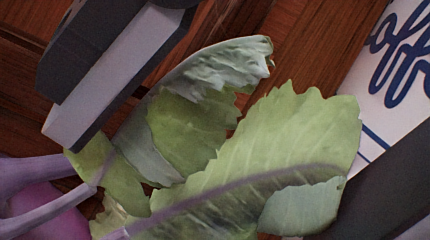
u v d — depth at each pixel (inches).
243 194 7.46
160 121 7.21
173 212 7.60
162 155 7.41
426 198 6.36
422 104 9.59
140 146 7.02
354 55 17.86
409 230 6.49
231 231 7.53
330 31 18.73
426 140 6.80
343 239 7.06
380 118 9.89
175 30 5.80
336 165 7.23
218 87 6.60
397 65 9.92
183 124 7.26
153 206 7.66
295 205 7.28
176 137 7.31
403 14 10.13
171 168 6.85
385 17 10.53
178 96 7.07
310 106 7.37
